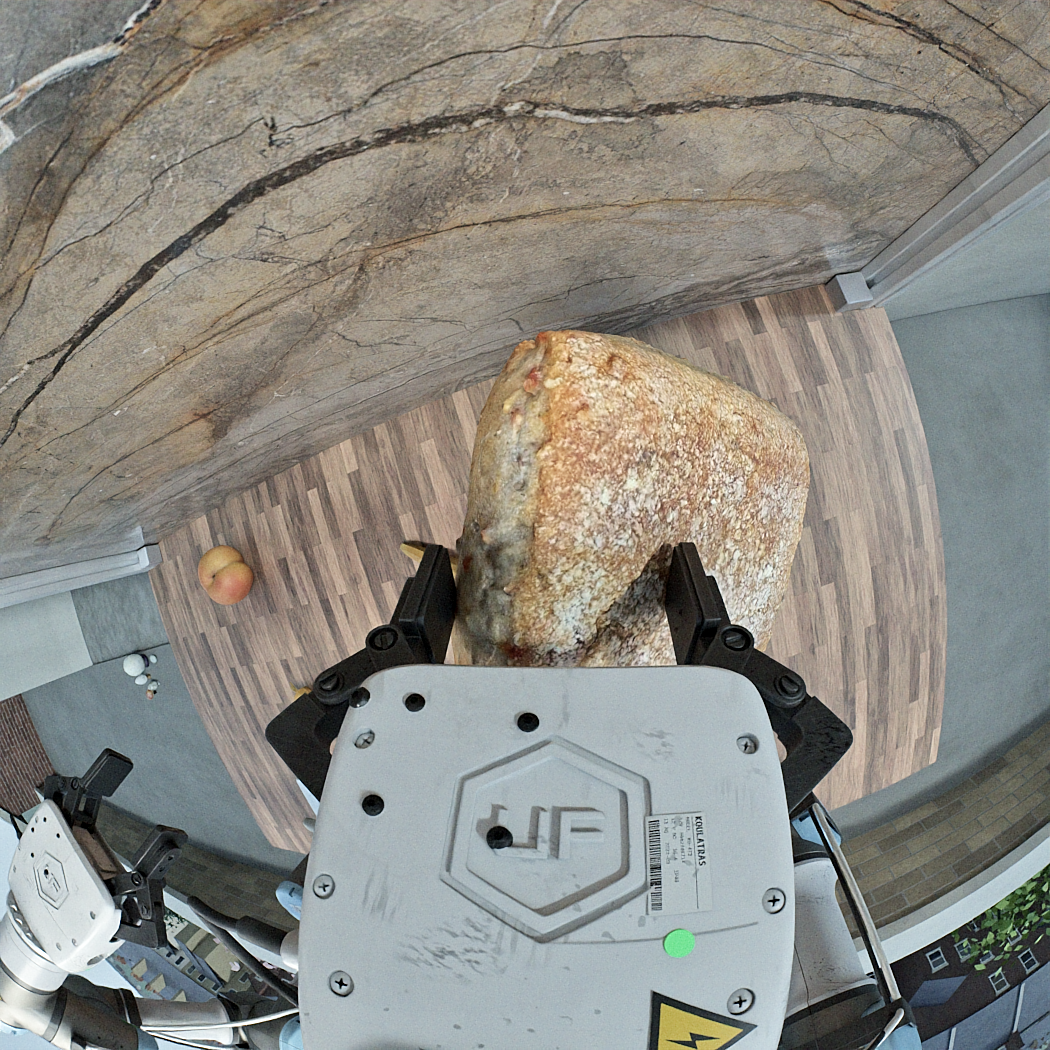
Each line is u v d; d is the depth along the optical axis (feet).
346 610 1.831
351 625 1.835
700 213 0.715
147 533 1.799
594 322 1.278
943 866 2.350
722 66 0.307
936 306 2.663
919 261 0.784
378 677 0.322
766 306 1.323
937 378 3.056
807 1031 0.318
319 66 0.231
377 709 0.298
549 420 0.438
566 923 0.168
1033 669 2.876
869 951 0.383
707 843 0.197
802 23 0.198
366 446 1.719
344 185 0.432
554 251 0.788
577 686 0.304
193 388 0.774
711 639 0.405
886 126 0.360
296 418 1.256
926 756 1.308
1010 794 2.405
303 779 0.309
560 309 1.110
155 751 6.653
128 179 0.235
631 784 0.237
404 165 0.435
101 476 0.906
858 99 0.314
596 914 0.173
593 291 1.038
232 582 1.742
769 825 0.201
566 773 0.251
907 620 1.310
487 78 0.317
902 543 1.293
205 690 2.184
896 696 1.342
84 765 8.887
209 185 0.319
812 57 0.255
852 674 1.388
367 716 0.293
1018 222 0.825
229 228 0.408
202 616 2.092
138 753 6.977
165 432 0.898
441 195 0.524
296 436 1.429
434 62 0.275
